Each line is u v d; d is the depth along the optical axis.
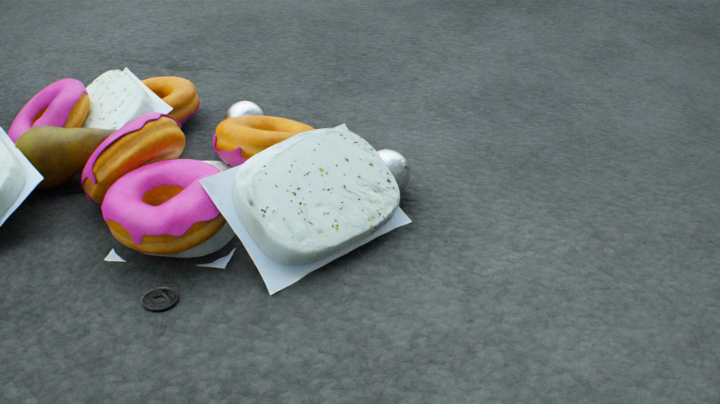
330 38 1.075
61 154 0.662
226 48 1.049
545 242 0.595
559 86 0.898
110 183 0.605
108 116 0.729
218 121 0.820
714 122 0.806
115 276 0.565
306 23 1.148
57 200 0.673
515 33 1.092
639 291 0.533
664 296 0.526
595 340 0.487
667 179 0.685
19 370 0.468
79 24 1.213
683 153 0.734
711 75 0.947
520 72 0.941
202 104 0.866
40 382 0.459
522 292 0.538
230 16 1.200
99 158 0.600
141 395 0.451
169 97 0.777
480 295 0.537
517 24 1.134
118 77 0.772
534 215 0.632
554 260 0.572
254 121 0.712
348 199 0.587
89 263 0.581
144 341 0.498
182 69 0.977
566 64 0.970
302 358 0.482
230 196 0.569
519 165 0.714
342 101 0.862
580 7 1.235
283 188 0.567
